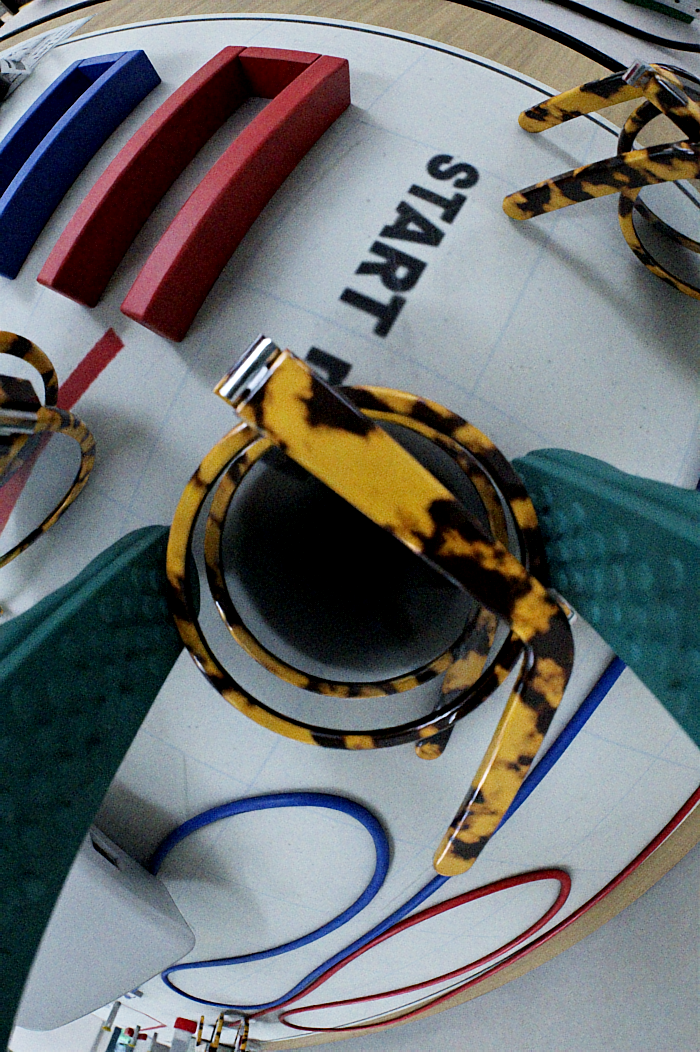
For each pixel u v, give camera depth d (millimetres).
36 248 66
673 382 68
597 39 61
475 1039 98
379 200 65
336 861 90
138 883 74
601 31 58
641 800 85
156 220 66
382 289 68
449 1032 115
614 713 80
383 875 87
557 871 88
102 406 73
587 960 103
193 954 108
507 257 66
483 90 57
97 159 62
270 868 91
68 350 71
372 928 97
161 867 94
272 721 55
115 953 52
